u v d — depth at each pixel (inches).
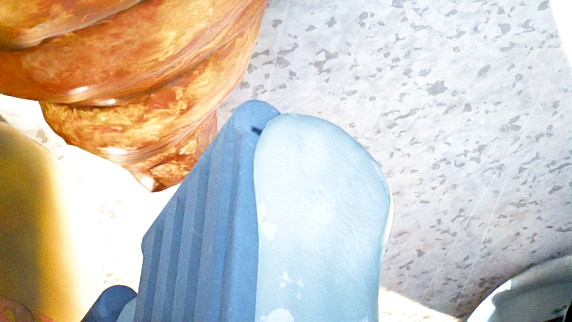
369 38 6.70
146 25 4.37
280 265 2.56
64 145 6.65
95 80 4.51
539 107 7.61
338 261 2.65
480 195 8.15
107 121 5.13
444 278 8.82
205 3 4.45
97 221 7.21
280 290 2.51
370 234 2.77
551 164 8.12
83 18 3.90
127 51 4.44
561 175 8.25
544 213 8.55
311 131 2.88
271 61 6.61
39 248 5.82
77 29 4.32
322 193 2.74
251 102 2.91
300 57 6.65
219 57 5.12
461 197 8.11
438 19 6.74
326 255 2.63
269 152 2.77
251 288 2.51
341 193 2.78
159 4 4.32
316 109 7.02
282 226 2.63
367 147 7.42
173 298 2.88
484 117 7.52
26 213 5.89
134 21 4.33
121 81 4.59
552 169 8.16
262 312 2.46
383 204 2.86
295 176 2.73
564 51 7.26
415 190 7.90
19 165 6.07
